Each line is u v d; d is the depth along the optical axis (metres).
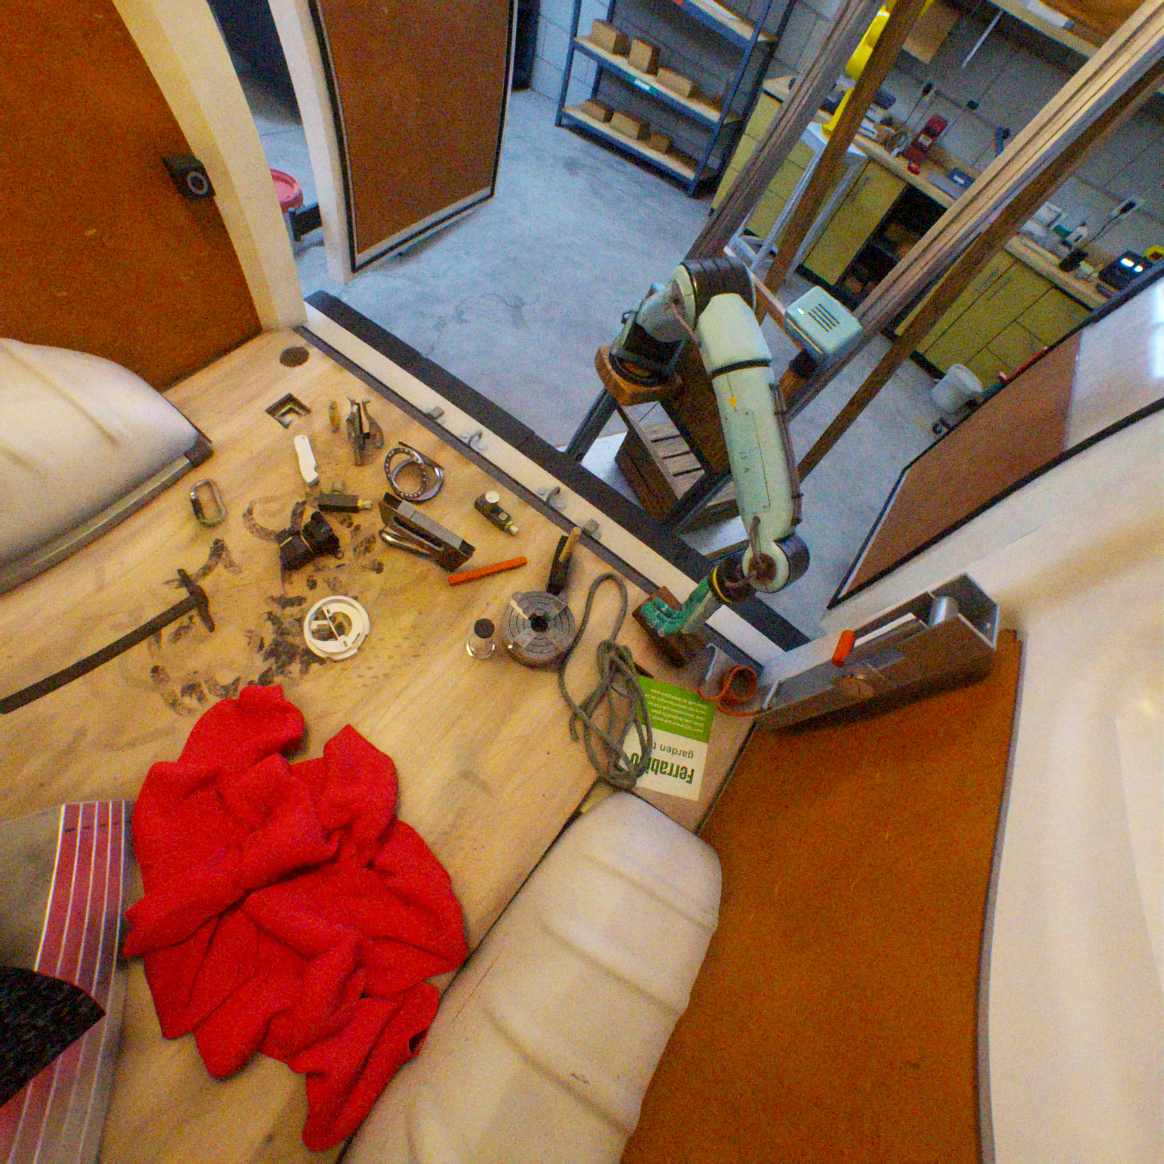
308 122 0.893
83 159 0.663
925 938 0.368
